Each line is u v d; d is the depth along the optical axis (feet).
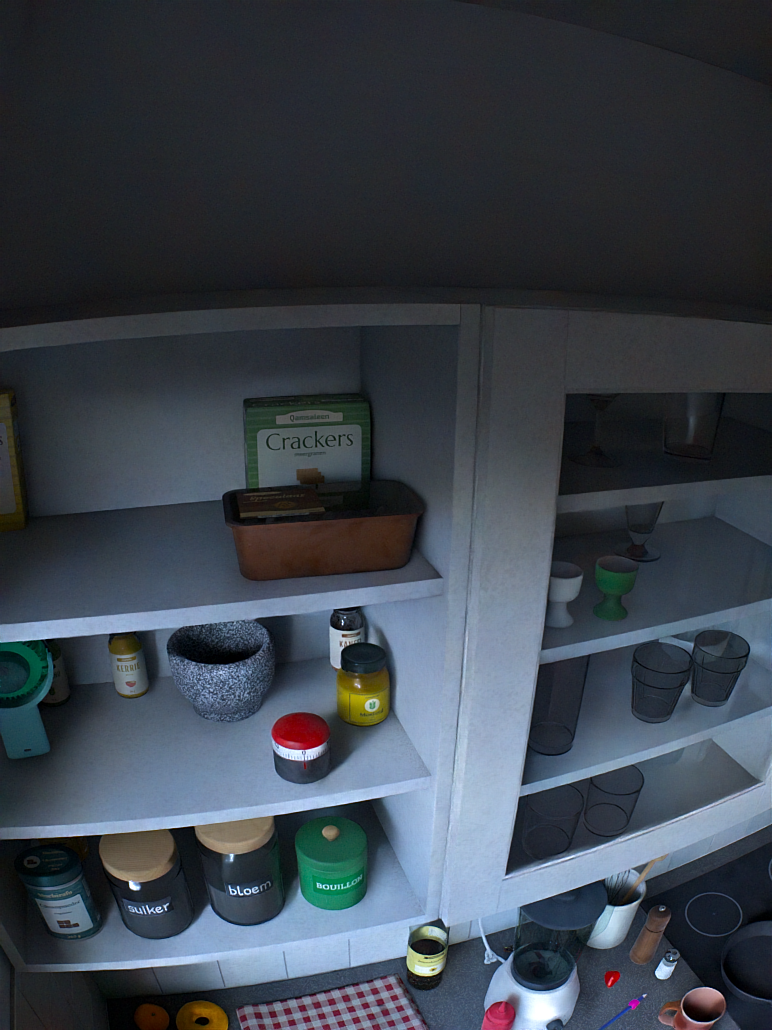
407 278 2.884
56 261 2.445
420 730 2.579
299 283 2.764
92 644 2.916
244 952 2.514
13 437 2.413
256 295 2.265
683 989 3.809
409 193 2.765
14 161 2.255
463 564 2.187
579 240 3.046
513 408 2.001
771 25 2.169
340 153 2.630
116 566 2.257
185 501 2.847
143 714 2.780
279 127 2.525
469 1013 3.825
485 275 2.976
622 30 2.668
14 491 2.473
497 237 2.934
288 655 3.213
